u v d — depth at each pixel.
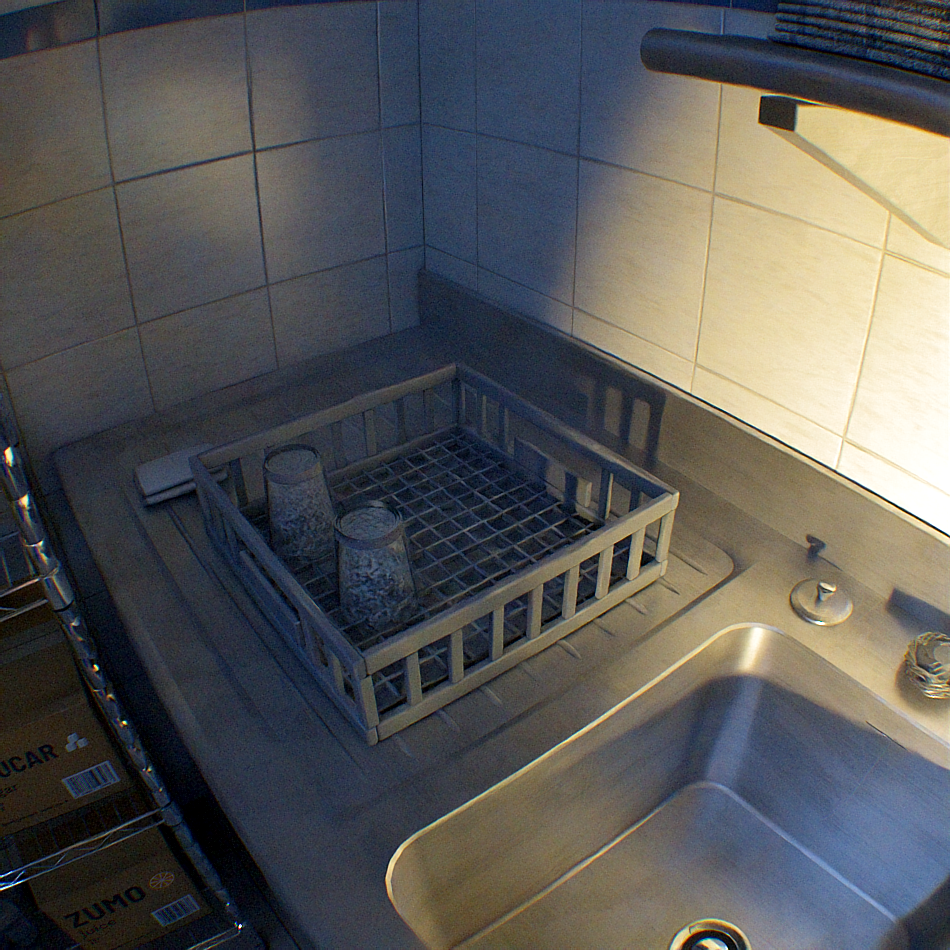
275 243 1.076
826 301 0.705
